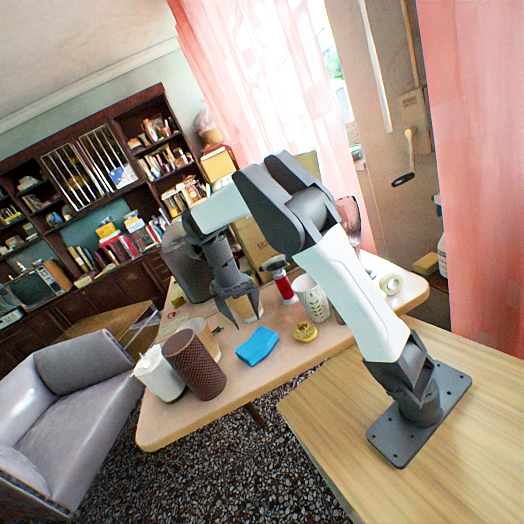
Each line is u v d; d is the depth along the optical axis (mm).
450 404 378
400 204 940
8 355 2774
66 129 2368
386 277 582
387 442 371
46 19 1588
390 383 347
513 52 350
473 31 372
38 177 2658
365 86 810
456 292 630
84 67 2279
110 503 1196
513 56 352
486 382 389
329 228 336
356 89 854
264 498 969
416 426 373
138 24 2077
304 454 1056
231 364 629
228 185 360
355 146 1161
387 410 412
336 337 563
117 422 1191
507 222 475
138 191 2978
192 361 510
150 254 2845
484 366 411
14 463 815
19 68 1876
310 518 856
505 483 286
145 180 2726
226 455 1191
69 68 2184
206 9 1228
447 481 311
